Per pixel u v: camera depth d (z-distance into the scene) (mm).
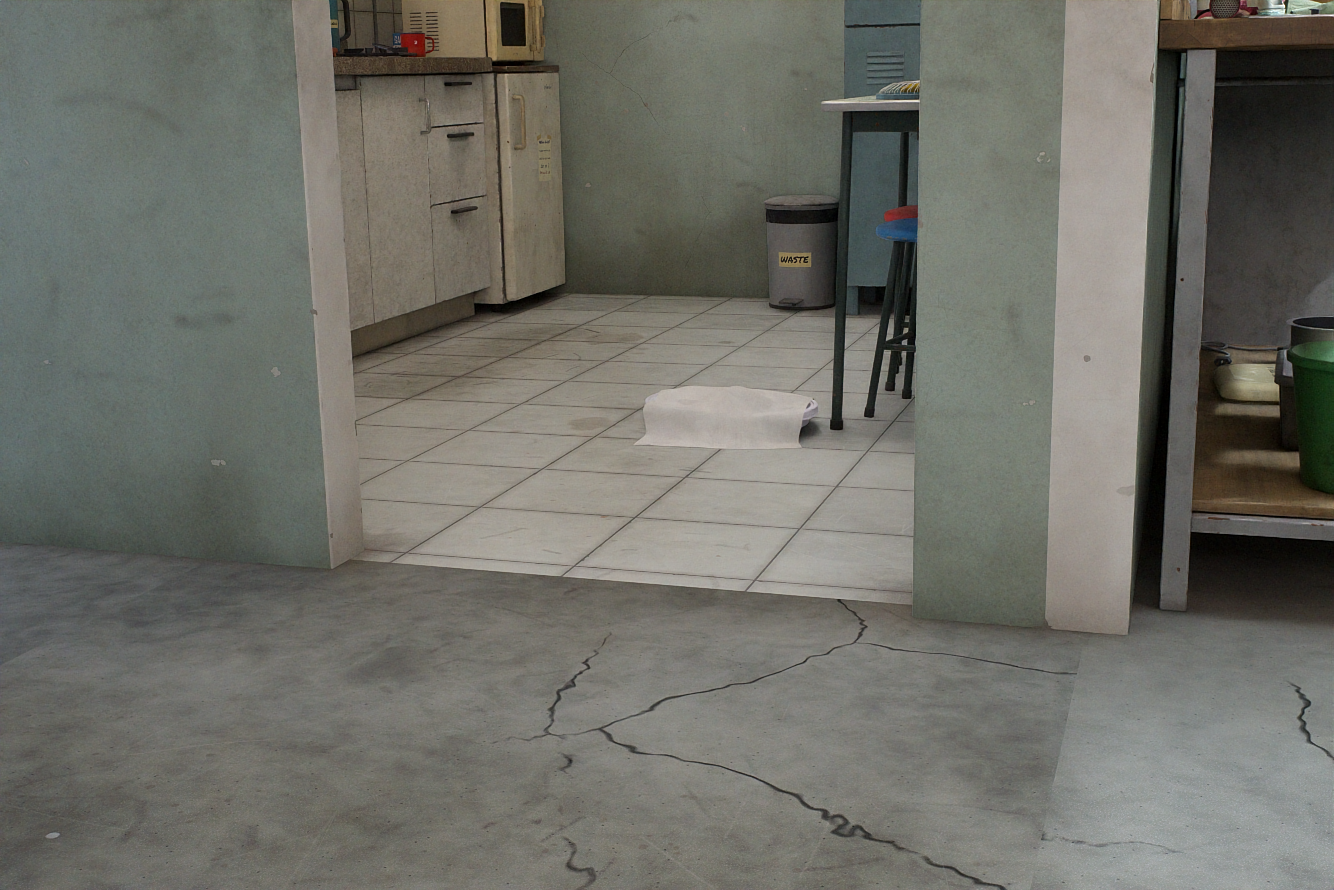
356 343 4943
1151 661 2299
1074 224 2300
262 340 2756
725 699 2194
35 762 2038
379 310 4928
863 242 5452
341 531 2836
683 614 2539
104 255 2817
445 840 1807
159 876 1740
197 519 2877
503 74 5552
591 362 4754
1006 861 1732
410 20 5635
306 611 2592
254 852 1789
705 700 2192
